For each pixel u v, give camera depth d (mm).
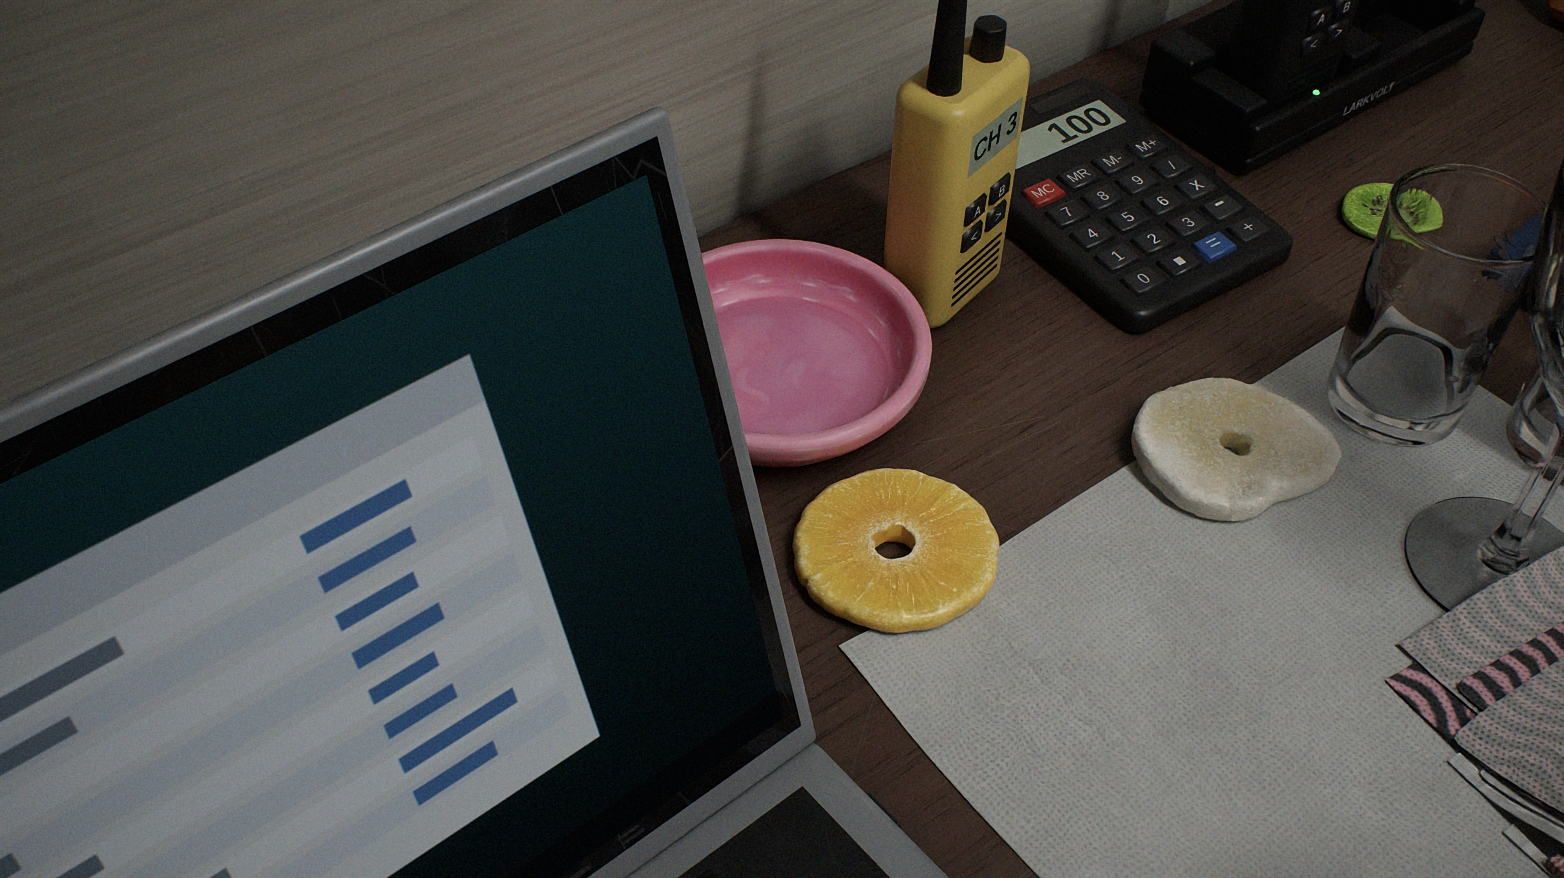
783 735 506
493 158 625
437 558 400
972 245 653
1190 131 767
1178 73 757
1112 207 714
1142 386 657
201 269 573
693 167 699
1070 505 610
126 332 569
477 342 385
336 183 586
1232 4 784
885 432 637
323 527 376
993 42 610
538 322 394
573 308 400
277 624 377
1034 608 575
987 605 576
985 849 510
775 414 632
